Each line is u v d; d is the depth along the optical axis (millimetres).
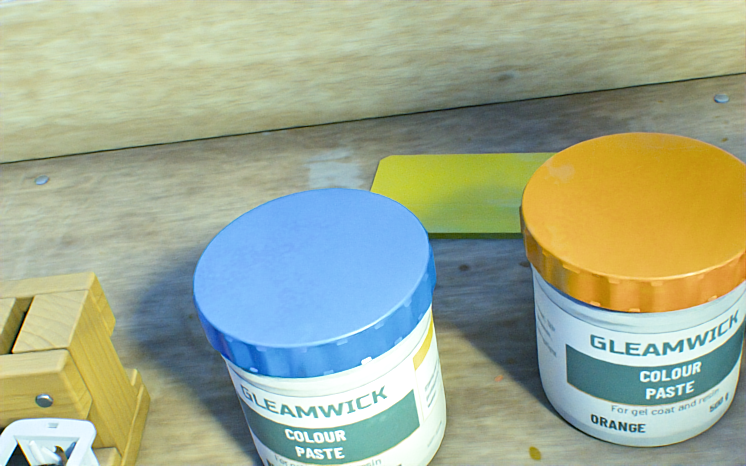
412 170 517
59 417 345
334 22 525
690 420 353
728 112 522
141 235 509
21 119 563
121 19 523
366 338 307
